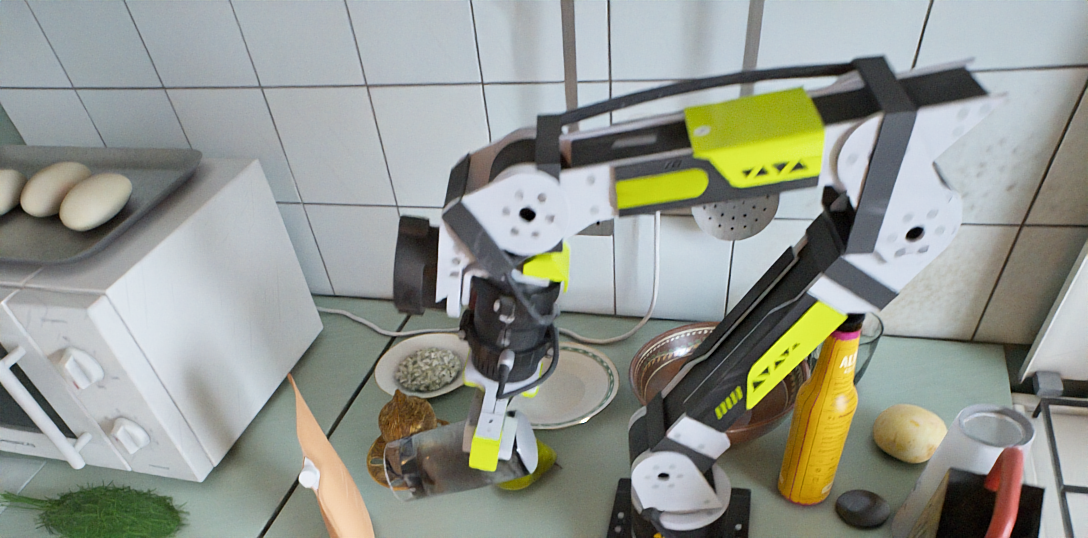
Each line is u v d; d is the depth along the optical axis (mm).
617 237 946
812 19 713
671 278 968
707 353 598
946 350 910
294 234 1093
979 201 792
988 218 802
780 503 783
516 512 819
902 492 774
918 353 913
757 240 896
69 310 711
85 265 760
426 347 1017
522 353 559
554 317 547
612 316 1039
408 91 879
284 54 889
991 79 710
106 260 762
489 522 814
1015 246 817
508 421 612
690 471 637
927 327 918
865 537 742
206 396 872
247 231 893
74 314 712
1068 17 663
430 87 868
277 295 968
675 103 805
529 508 821
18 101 1057
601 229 918
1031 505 522
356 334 1085
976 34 688
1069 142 731
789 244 888
